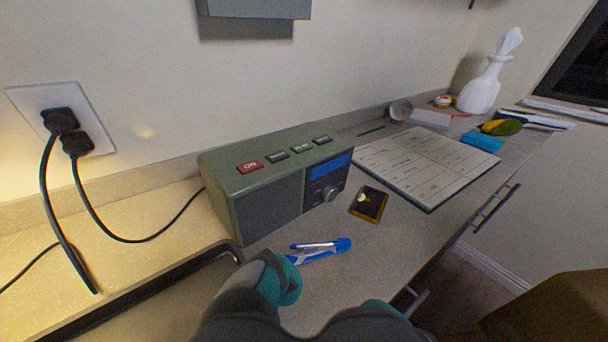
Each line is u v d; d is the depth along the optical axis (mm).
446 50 889
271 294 81
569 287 372
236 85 456
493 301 1135
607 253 857
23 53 275
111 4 296
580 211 878
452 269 1276
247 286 78
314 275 317
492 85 842
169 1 328
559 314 385
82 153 315
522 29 842
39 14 266
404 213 427
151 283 278
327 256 343
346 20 530
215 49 398
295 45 487
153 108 390
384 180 498
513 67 896
